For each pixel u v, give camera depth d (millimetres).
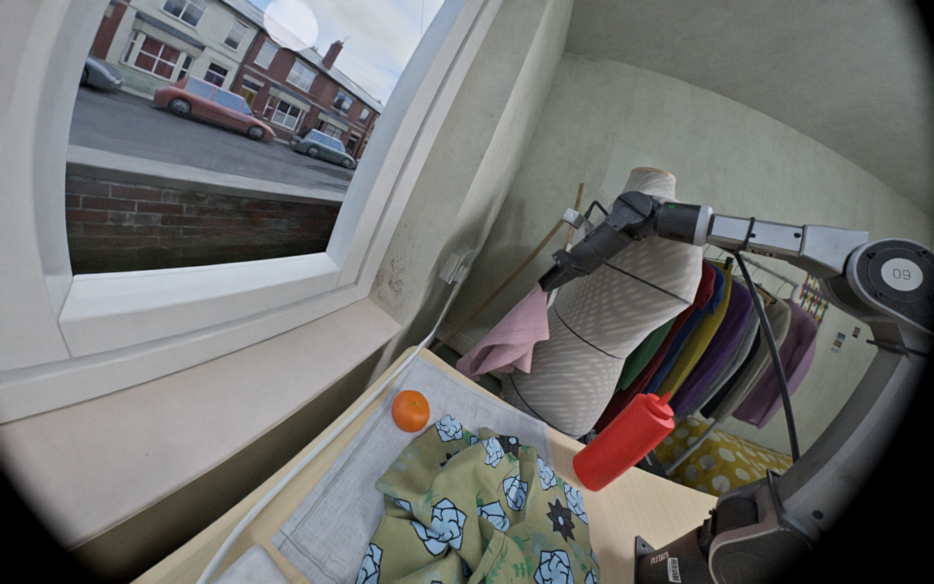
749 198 600
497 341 303
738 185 644
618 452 112
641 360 460
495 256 1306
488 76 395
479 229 772
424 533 61
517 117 525
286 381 182
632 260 258
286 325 252
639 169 354
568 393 248
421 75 329
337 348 275
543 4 355
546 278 331
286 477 74
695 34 562
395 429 159
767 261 495
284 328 250
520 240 1250
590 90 1145
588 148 1125
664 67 859
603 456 121
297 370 205
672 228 173
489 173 488
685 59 715
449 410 205
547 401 258
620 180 1016
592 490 104
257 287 205
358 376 292
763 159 556
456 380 262
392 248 441
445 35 320
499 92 380
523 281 1201
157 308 101
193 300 134
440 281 538
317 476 87
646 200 207
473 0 326
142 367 78
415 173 419
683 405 339
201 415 93
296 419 160
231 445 87
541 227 1203
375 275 448
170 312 112
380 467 114
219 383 131
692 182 799
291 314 256
